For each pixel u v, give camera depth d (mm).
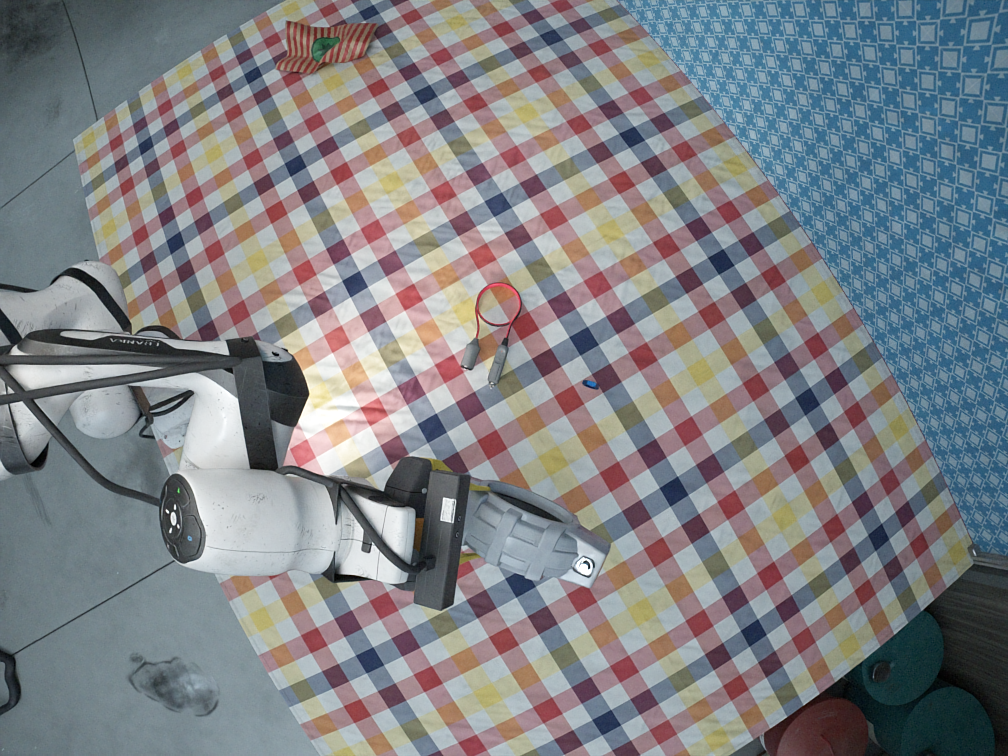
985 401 717
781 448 922
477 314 974
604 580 897
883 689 1249
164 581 1722
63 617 1701
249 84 1090
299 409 474
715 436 931
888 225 765
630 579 895
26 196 2029
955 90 527
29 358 330
